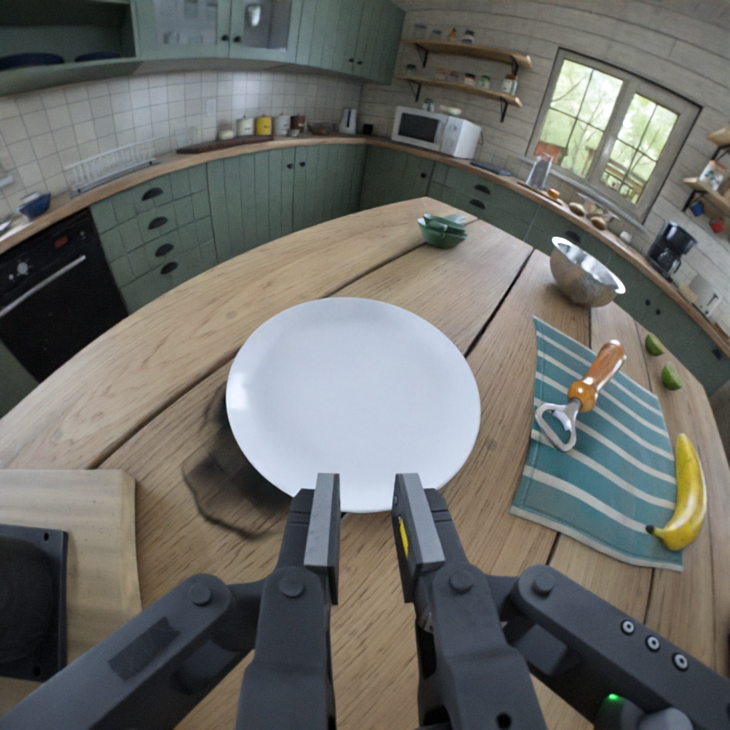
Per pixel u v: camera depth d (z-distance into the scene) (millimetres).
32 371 614
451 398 190
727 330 899
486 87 1134
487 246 414
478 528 142
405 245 353
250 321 223
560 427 195
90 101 484
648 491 158
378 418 175
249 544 120
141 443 140
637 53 464
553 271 347
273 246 309
